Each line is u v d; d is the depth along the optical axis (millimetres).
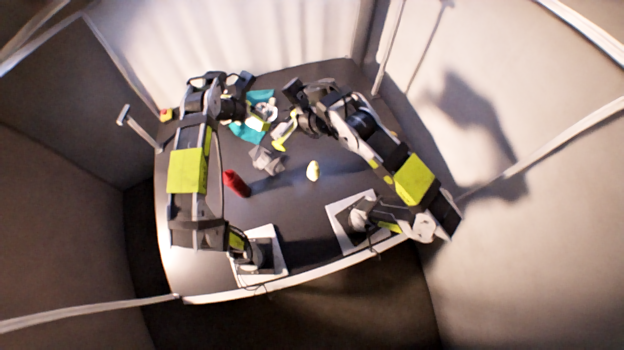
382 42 1079
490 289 631
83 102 601
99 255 958
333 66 1061
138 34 458
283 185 797
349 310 1338
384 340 1202
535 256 361
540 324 246
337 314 1327
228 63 891
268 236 700
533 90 295
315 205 767
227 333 1224
